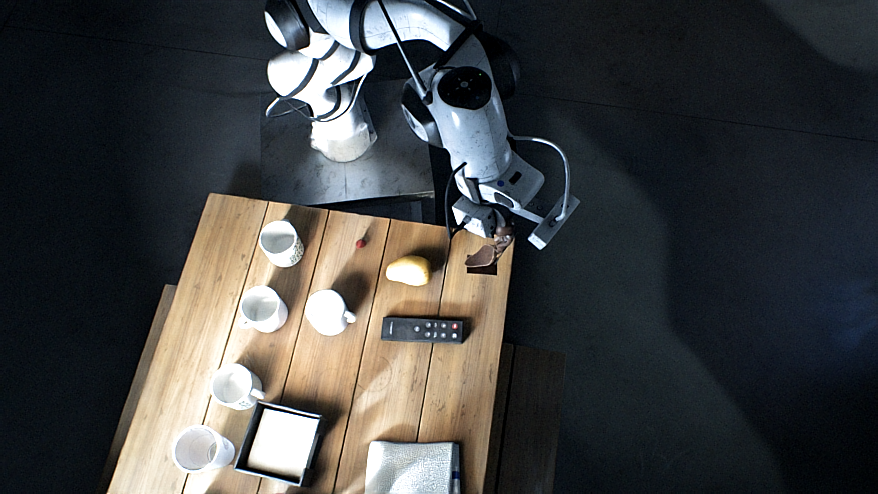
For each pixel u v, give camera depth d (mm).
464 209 909
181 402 1372
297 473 1267
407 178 1690
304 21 1052
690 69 2651
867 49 2699
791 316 2233
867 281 2286
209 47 2681
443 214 2381
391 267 1447
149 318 2217
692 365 2163
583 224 2368
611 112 2564
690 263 2310
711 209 2396
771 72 2648
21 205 2386
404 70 2640
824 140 2519
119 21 2734
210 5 2771
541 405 1667
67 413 2088
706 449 2056
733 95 2601
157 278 2275
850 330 2214
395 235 1529
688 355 2177
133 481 1308
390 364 1407
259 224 1538
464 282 1483
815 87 2619
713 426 2084
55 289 2256
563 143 2506
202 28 2721
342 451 1335
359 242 1495
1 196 2400
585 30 2729
